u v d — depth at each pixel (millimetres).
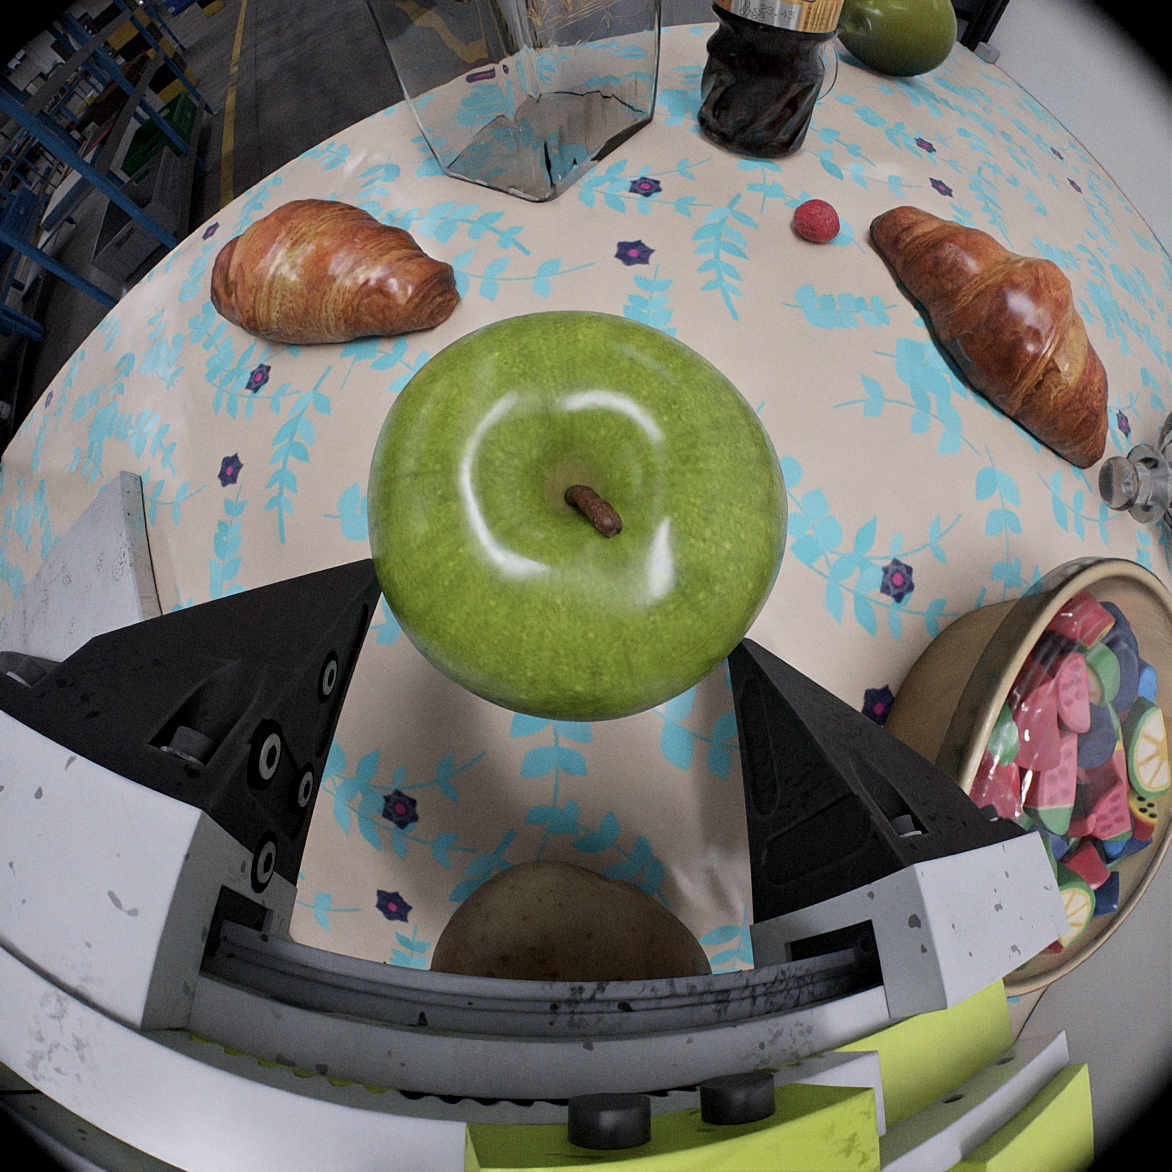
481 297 172
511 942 95
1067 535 140
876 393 154
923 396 152
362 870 158
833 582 151
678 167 171
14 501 208
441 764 158
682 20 865
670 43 183
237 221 198
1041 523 142
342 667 74
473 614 61
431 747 159
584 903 105
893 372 154
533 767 155
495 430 59
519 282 171
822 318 159
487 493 59
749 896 144
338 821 160
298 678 52
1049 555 141
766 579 65
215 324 189
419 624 66
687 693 153
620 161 174
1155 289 136
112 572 166
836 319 158
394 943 154
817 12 80
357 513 169
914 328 154
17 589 199
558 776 154
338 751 162
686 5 801
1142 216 136
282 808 51
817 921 56
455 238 177
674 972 93
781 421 157
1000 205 154
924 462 150
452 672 70
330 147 196
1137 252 139
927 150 161
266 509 174
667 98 176
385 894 156
